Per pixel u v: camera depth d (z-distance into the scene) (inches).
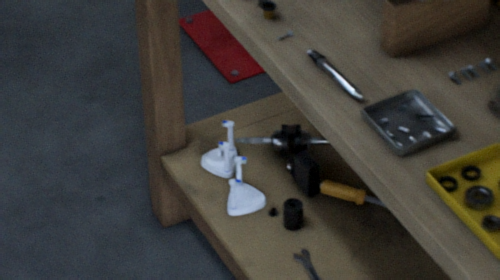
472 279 81.54
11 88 152.67
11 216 138.03
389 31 95.92
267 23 100.07
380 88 94.49
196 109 149.50
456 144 90.20
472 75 95.33
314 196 126.51
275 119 134.44
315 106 93.24
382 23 96.44
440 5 96.09
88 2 164.11
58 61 156.01
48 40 158.87
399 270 119.63
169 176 130.52
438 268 119.71
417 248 121.50
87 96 151.43
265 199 126.34
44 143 145.92
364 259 120.65
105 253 134.08
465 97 93.64
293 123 133.96
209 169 129.04
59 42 158.56
